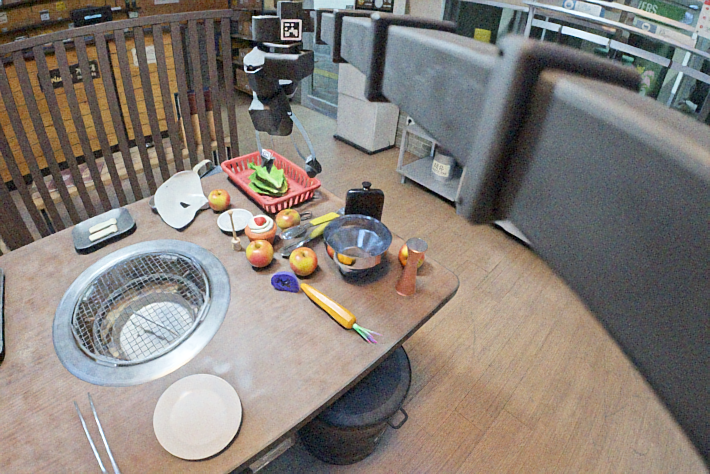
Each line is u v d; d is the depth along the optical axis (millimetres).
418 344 1403
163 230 793
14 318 514
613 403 1148
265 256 691
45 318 532
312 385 514
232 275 695
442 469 976
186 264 753
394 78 170
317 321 620
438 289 710
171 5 3852
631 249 55
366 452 952
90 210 1467
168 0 3781
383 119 2800
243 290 665
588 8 1360
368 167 2721
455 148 122
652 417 1071
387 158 2893
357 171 2649
